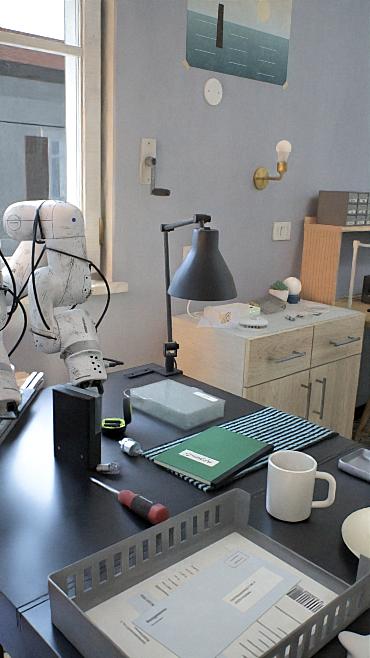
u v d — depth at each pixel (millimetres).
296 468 1024
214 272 1283
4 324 1114
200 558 865
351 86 2740
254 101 2335
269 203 2522
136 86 1952
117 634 716
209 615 752
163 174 2104
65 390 1122
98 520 958
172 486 1073
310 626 673
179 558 864
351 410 2532
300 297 2760
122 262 2063
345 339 2379
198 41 2085
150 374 1674
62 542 898
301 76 2492
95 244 2005
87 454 1108
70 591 793
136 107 1969
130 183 2016
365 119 2870
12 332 1833
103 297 2039
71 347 1168
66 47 1796
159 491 1054
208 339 2118
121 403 1453
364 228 2667
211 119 2203
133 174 2017
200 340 2150
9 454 1169
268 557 874
